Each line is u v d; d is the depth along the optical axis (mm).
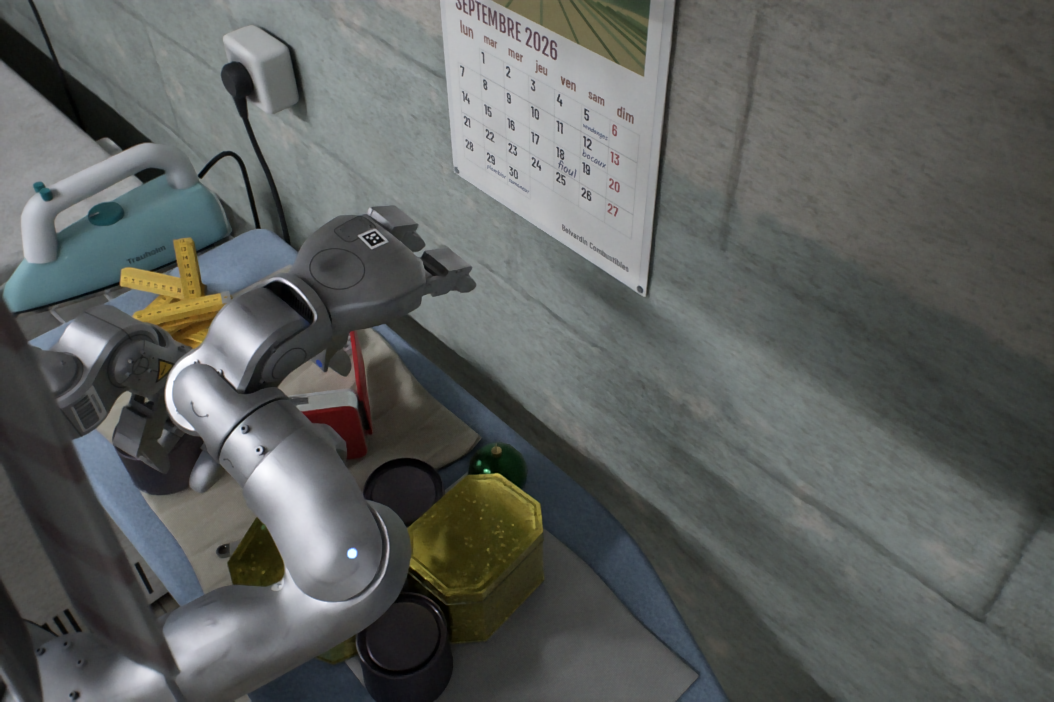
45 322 1401
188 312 1087
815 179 663
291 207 1382
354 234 706
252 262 1259
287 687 862
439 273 729
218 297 1101
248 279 1236
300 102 1197
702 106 702
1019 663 755
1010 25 520
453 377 1260
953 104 564
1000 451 660
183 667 590
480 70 872
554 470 1016
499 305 1070
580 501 988
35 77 2060
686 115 718
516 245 986
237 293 1214
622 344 928
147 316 1083
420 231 1125
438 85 950
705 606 1060
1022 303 596
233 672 590
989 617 751
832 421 764
